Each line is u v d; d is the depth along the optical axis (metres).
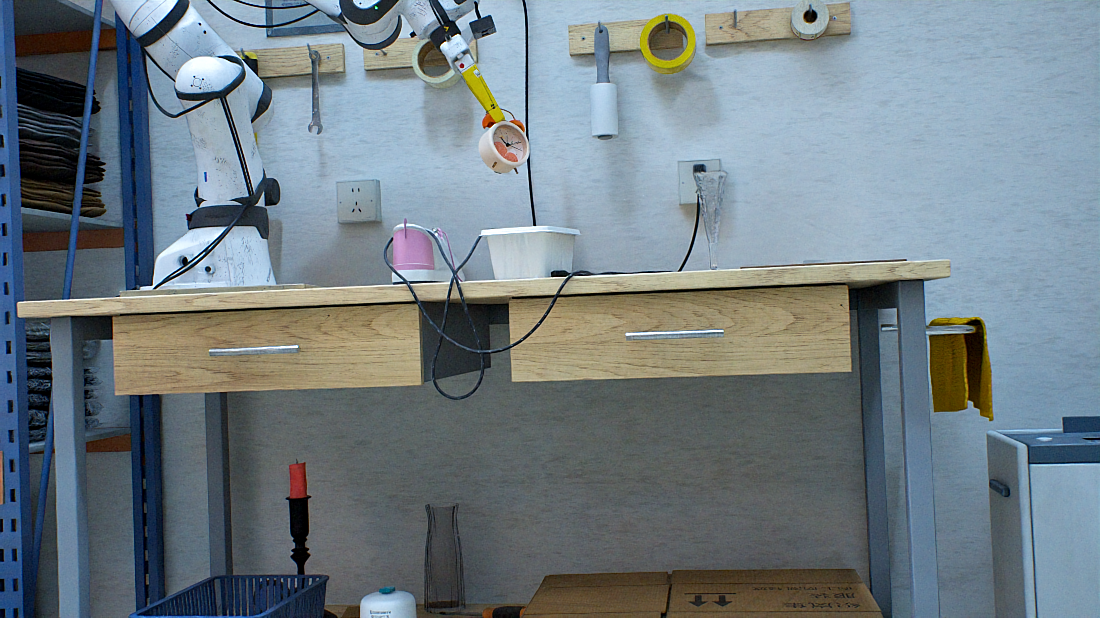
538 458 2.416
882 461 2.229
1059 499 1.821
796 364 1.721
